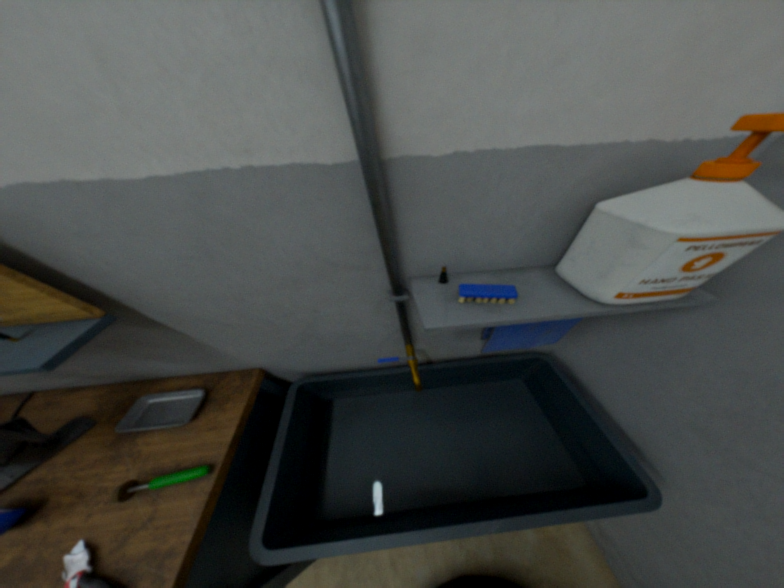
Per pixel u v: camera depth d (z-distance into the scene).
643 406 0.602
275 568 0.722
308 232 0.369
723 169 0.255
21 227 0.316
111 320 0.437
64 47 0.195
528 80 0.244
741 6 0.216
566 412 0.797
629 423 0.654
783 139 0.318
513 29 0.213
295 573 0.744
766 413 0.389
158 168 0.275
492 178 0.327
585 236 0.375
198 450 0.586
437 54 0.221
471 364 0.848
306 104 0.241
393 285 0.460
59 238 0.334
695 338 0.463
